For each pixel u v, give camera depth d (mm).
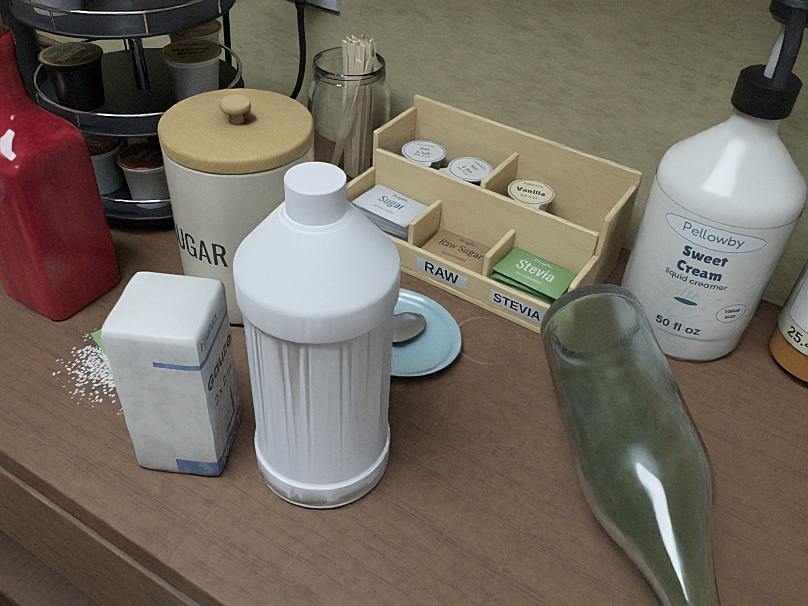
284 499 472
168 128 520
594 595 438
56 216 540
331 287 362
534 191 650
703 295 544
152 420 450
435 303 607
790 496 499
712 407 556
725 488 501
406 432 522
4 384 535
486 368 574
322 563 444
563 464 509
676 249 536
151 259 652
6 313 591
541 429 531
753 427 543
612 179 630
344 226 366
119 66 703
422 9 687
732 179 499
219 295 437
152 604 490
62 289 570
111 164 671
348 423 424
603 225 582
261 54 821
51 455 491
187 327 410
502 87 687
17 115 503
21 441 498
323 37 764
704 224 512
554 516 477
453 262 632
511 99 689
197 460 472
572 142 680
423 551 453
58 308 577
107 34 555
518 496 487
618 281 665
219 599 424
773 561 461
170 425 452
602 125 655
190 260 565
